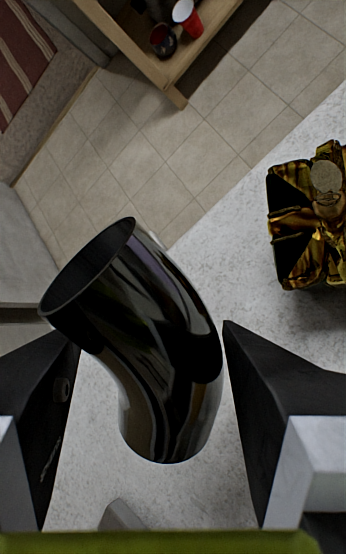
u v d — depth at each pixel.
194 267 0.278
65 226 1.751
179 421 0.108
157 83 1.263
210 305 0.268
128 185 1.553
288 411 0.068
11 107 2.096
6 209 1.787
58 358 0.091
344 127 0.228
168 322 0.091
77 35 1.512
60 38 1.908
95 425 0.319
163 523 0.274
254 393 0.085
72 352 0.107
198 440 0.120
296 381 0.078
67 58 1.864
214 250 0.270
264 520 0.077
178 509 0.268
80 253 0.114
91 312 0.084
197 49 1.228
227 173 1.300
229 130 1.311
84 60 1.788
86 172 1.704
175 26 1.289
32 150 1.956
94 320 0.085
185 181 1.395
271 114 1.228
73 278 0.114
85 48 1.573
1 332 1.435
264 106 1.245
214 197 1.320
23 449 0.067
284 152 0.248
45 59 1.954
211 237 0.273
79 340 0.091
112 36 1.049
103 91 1.691
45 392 0.080
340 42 1.127
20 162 2.003
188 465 0.266
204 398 0.107
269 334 0.242
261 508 0.079
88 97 1.745
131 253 0.085
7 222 1.712
